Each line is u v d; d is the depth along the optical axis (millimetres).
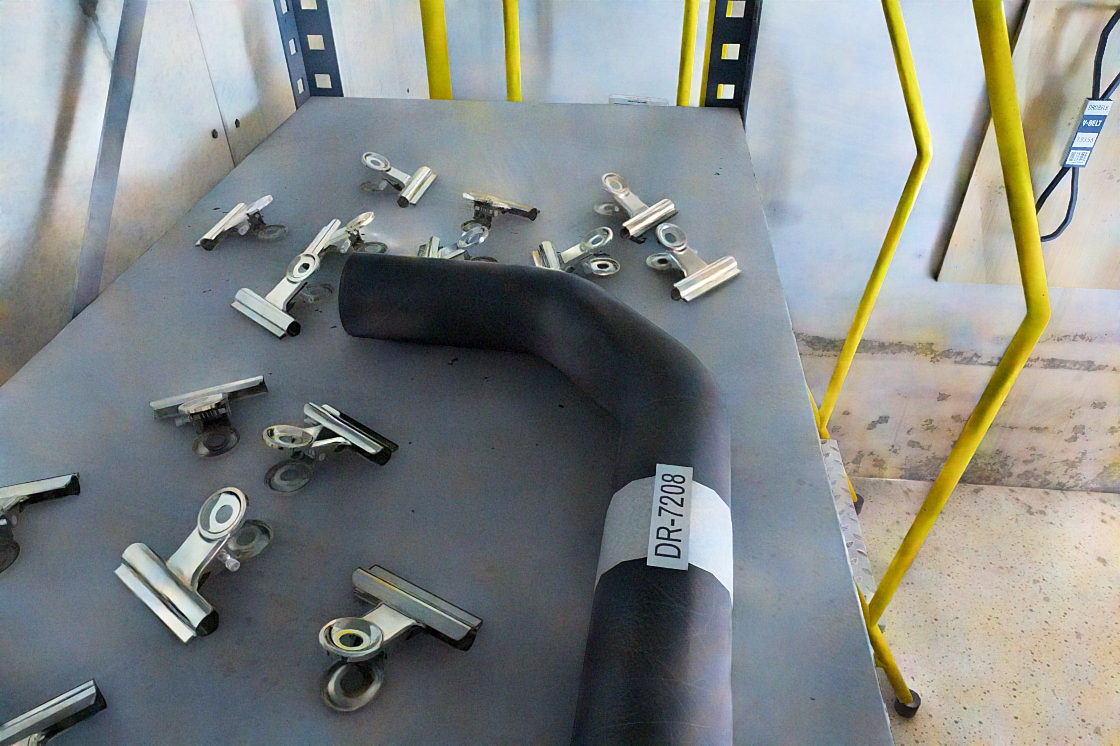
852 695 282
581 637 301
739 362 442
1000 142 871
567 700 281
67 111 535
